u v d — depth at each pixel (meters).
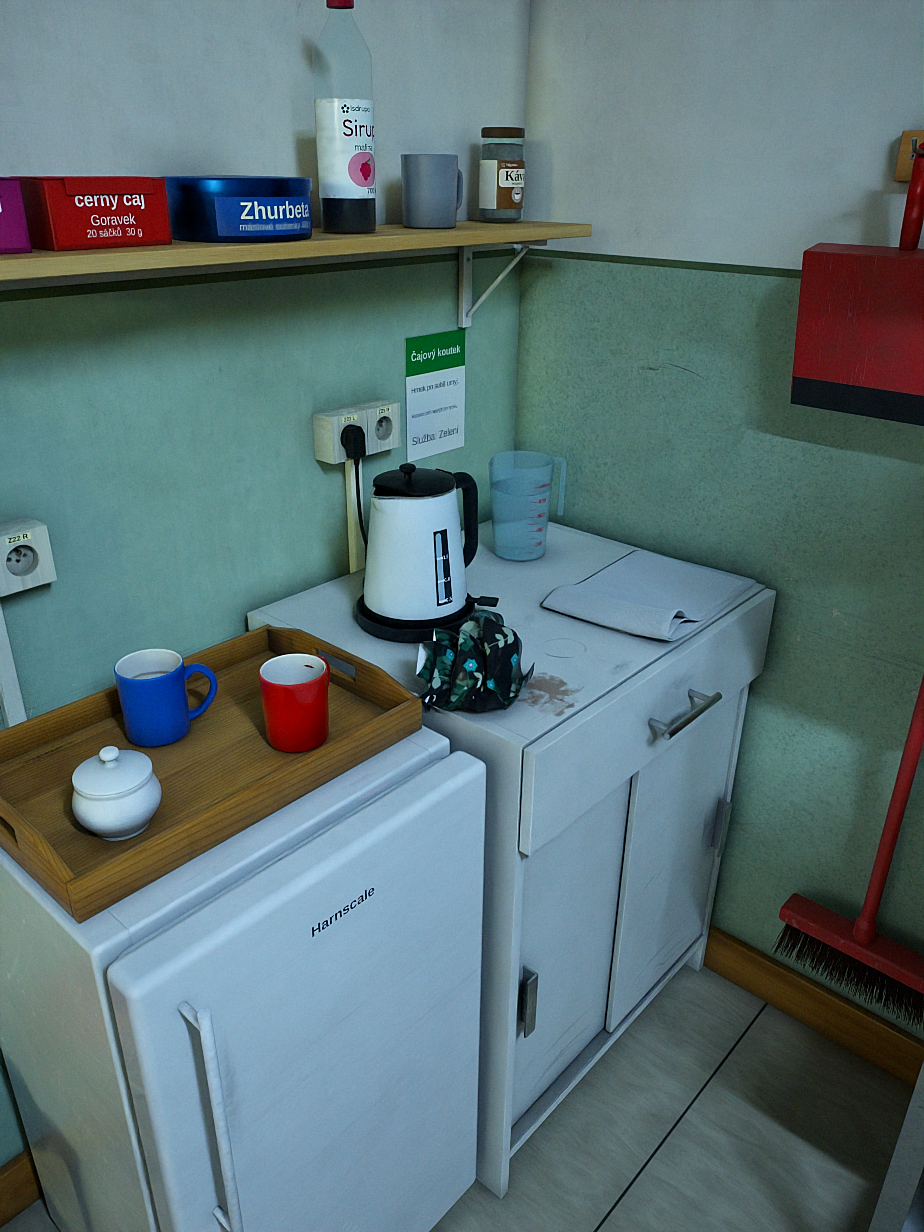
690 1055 1.733
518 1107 1.486
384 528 1.308
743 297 1.443
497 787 1.167
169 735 1.120
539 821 1.162
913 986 1.506
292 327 1.365
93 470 1.201
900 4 1.186
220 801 0.972
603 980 1.595
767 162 1.355
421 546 1.308
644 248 1.527
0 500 1.124
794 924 1.626
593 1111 1.629
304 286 1.359
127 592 1.292
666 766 1.480
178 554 1.335
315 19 1.245
